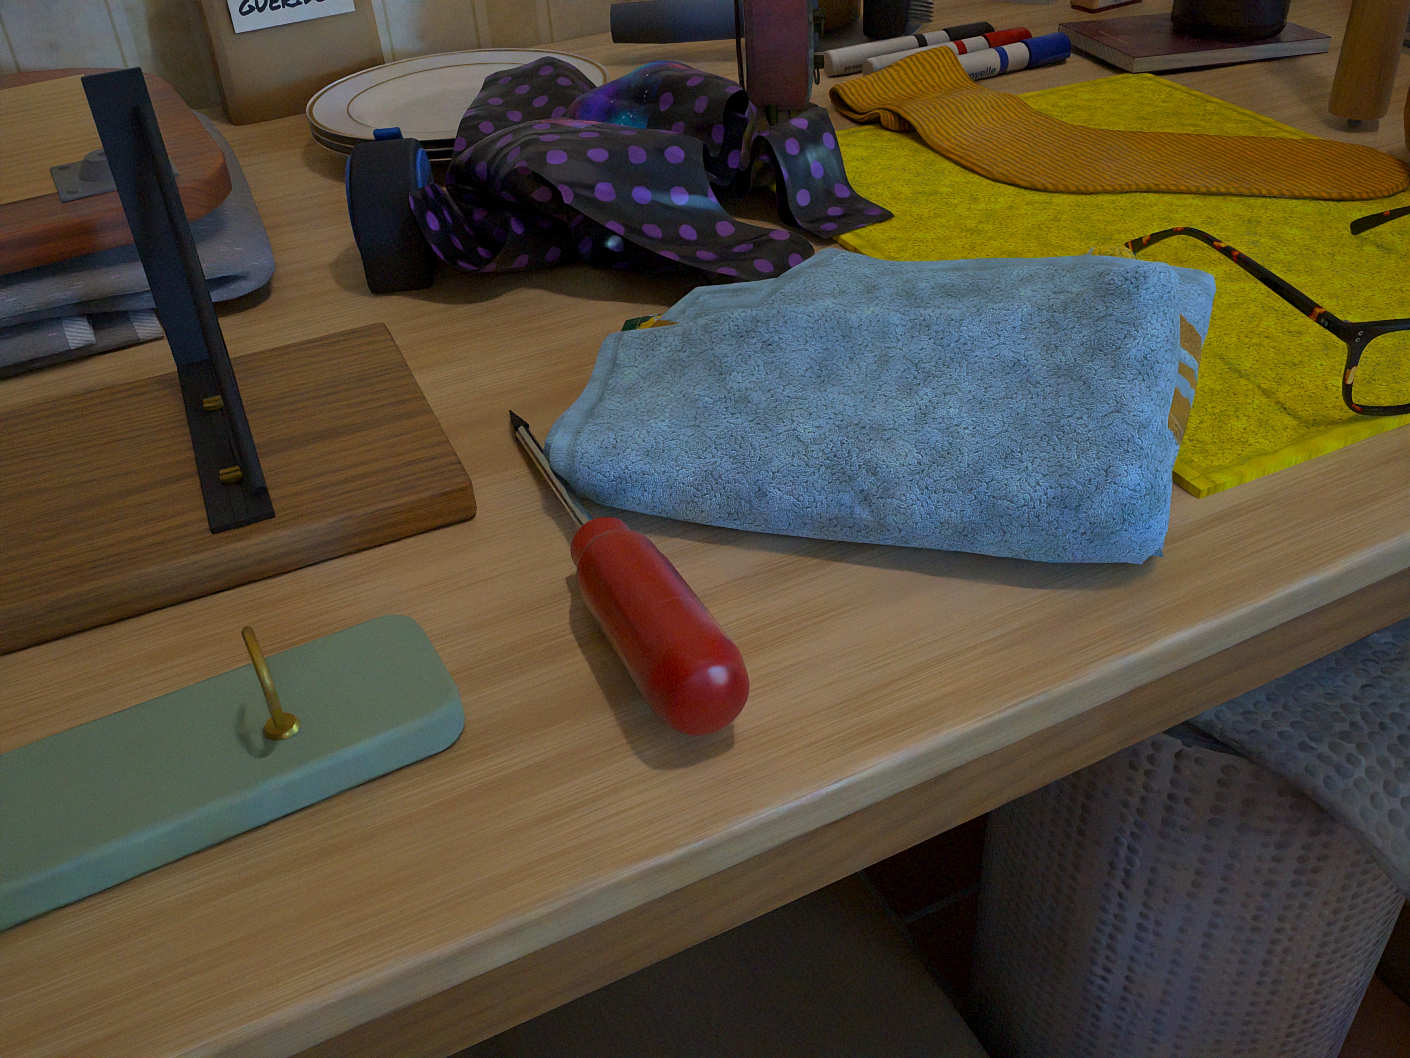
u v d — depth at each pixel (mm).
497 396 539
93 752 354
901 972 1040
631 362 482
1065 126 752
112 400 518
